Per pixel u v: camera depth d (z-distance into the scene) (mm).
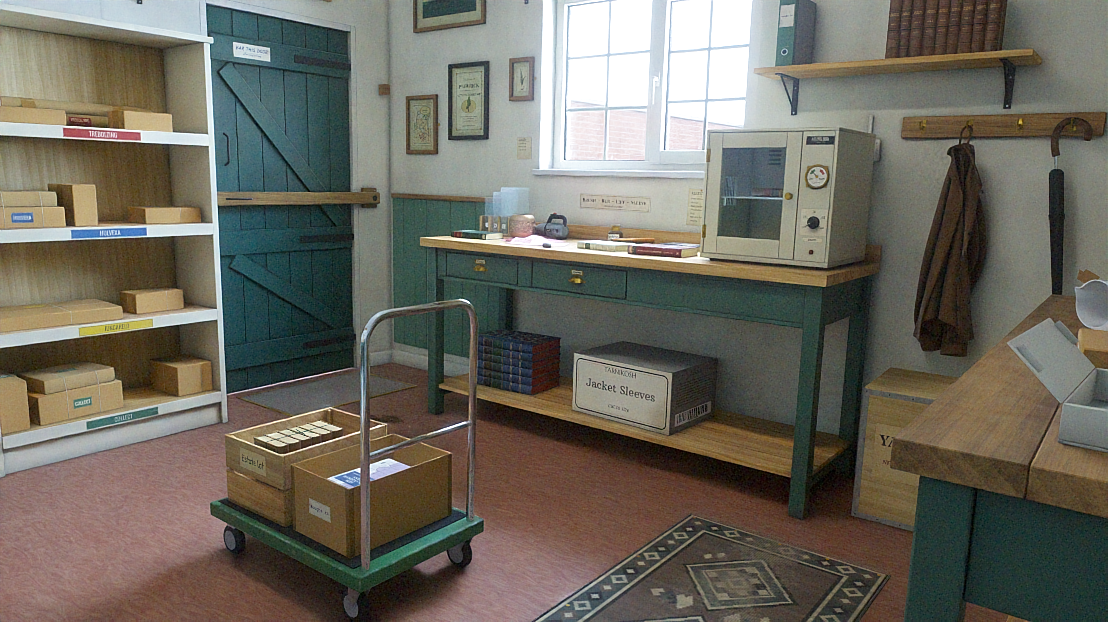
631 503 2946
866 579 2409
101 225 3297
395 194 4864
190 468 3185
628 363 3339
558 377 3975
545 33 4068
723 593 2306
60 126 3054
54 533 2591
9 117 2948
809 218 2772
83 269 3527
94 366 3427
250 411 3962
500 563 2463
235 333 4222
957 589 942
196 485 3014
